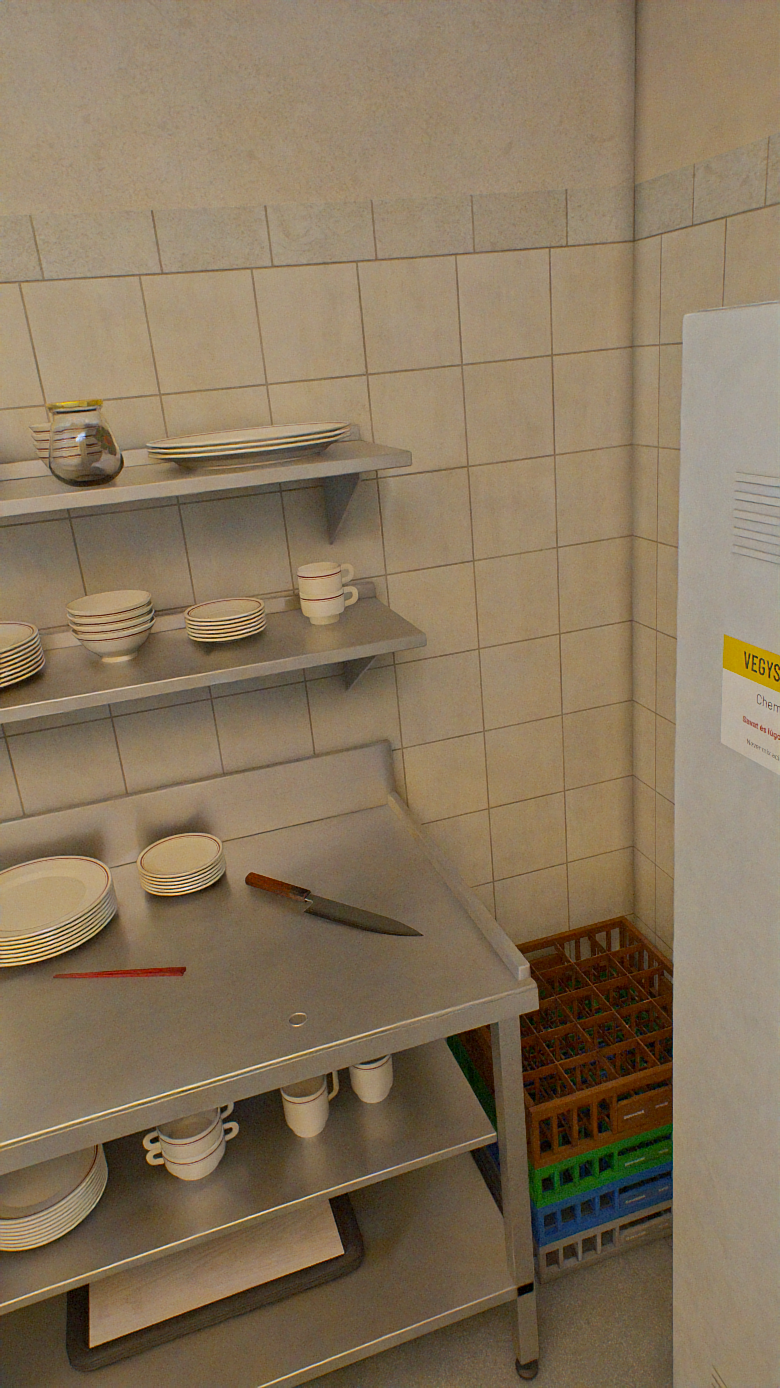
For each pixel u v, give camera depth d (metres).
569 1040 2.174
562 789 2.285
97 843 1.941
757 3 1.516
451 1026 1.451
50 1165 1.588
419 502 1.956
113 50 1.568
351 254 1.773
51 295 1.641
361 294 1.797
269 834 2.042
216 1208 1.551
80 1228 1.541
